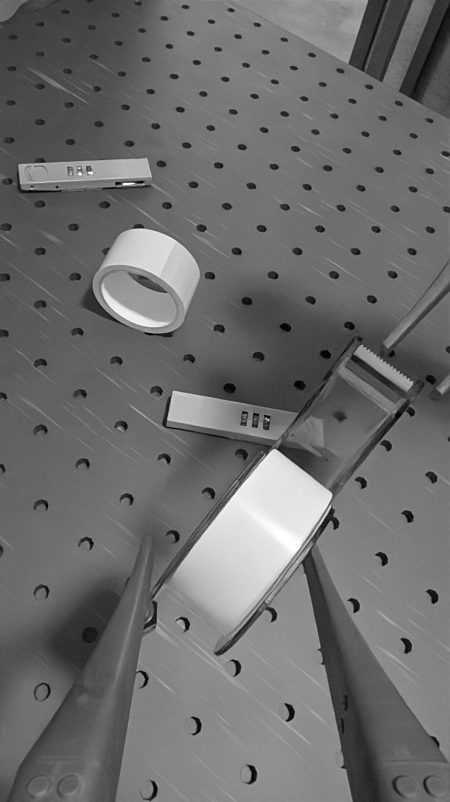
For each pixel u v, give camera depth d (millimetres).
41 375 567
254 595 195
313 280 673
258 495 202
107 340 596
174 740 434
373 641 487
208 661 463
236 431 546
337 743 447
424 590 514
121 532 503
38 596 481
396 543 532
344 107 842
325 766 439
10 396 551
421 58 1522
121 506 514
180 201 706
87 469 527
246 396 586
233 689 456
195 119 784
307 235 707
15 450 526
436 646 492
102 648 155
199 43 872
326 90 856
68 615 466
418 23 1515
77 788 116
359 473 561
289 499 205
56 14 860
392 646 487
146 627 413
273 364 609
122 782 417
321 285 671
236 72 848
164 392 576
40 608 466
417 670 481
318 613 186
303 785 431
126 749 427
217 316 629
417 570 522
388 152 805
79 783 117
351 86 870
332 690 162
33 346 581
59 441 536
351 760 139
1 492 506
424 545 534
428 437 591
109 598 476
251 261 674
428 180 788
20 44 814
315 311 651
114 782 134
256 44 890
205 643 469
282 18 2558
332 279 677
